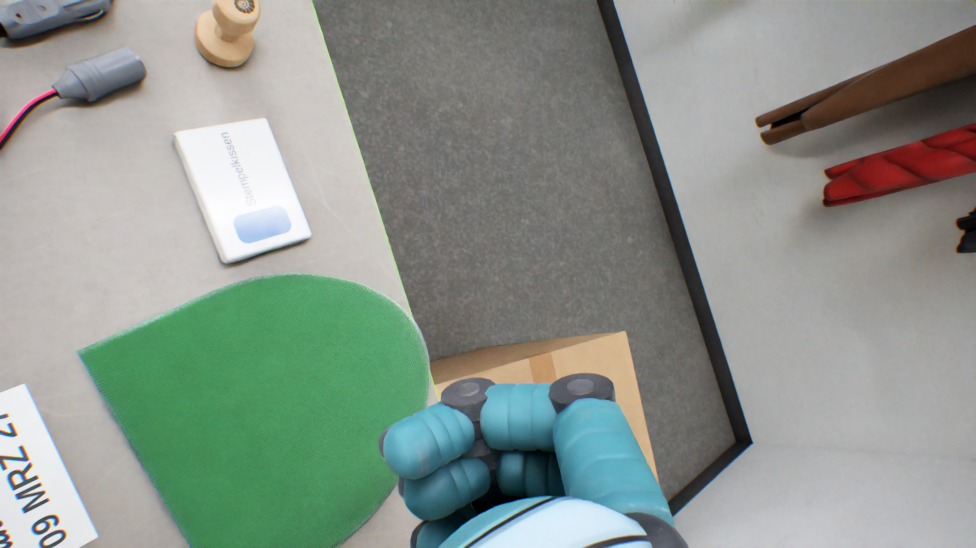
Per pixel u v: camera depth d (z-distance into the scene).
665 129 2.198
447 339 1.599
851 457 1.916
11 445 0.341
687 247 2.246
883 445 1.878
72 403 0.362
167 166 0.419
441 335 1.590
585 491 0.083
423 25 1.751
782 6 1.786
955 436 1.716
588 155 2.087
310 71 0.499
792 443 2.118
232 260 0.419
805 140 1.831
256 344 0.424
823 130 1.784
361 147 1.551
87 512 0.357
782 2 1.784
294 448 0.426
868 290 1.799
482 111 1.827
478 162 1.780
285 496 0.416
